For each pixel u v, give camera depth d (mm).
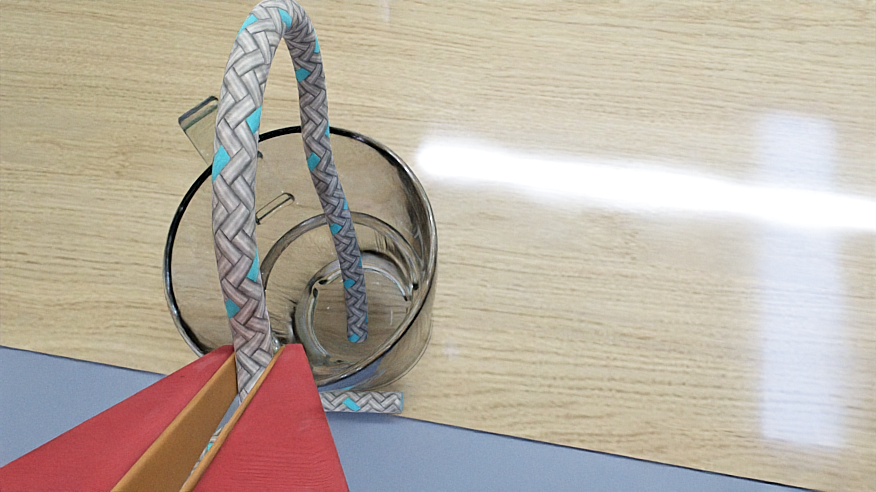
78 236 305
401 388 272
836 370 260
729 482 253
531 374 269
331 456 104
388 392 265
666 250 281
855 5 310
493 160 300
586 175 294
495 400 267
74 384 285
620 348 270
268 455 103
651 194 289
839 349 263
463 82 314
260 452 104
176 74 329
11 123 327
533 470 260
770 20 311
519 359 272
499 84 312
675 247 281
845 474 249
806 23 309
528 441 263
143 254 300
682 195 288
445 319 279
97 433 111
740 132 295
